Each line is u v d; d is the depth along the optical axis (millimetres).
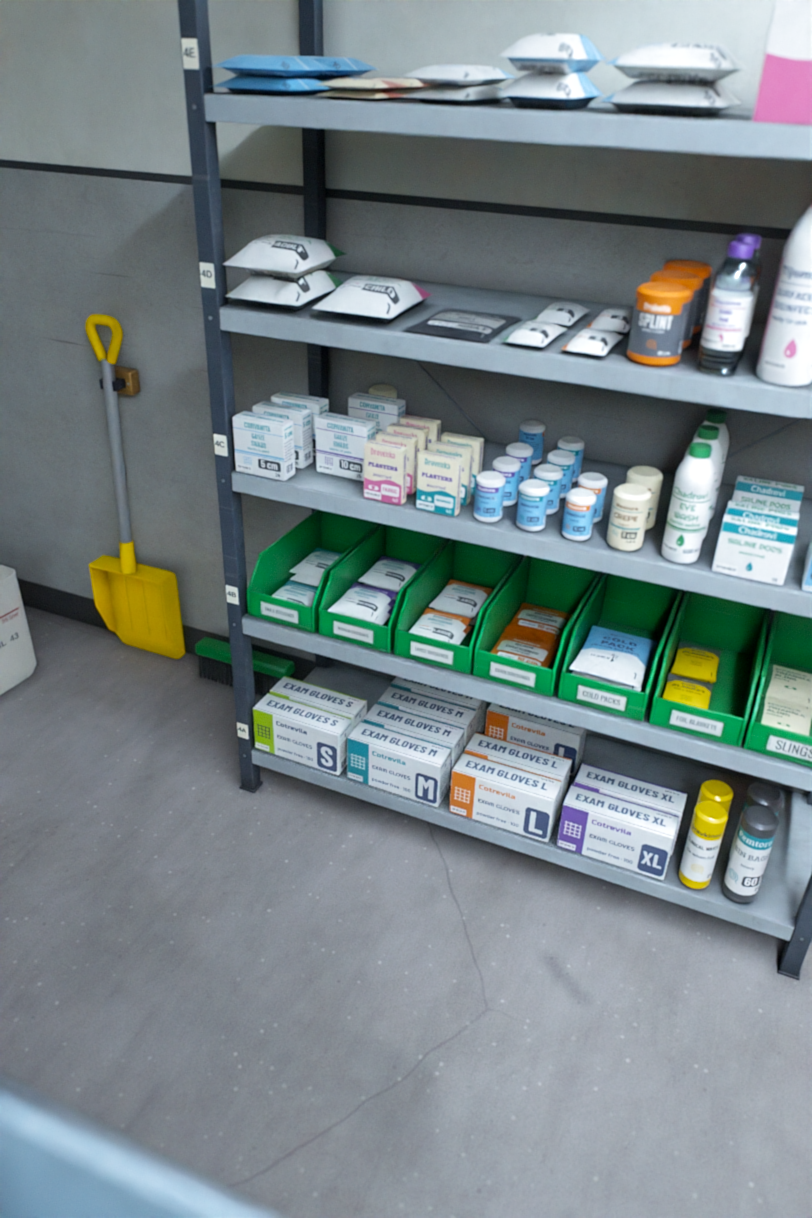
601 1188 1500
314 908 1973
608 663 1777
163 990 1792
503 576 1959
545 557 1648
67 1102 1597
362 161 1895
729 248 1332
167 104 2009
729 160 1632
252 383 2251
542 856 1987
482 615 1848
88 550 2760
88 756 2374
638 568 1585
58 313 2393
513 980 1834
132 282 2257
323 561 2160
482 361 1527
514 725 2167
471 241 1879
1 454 2721
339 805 2246
